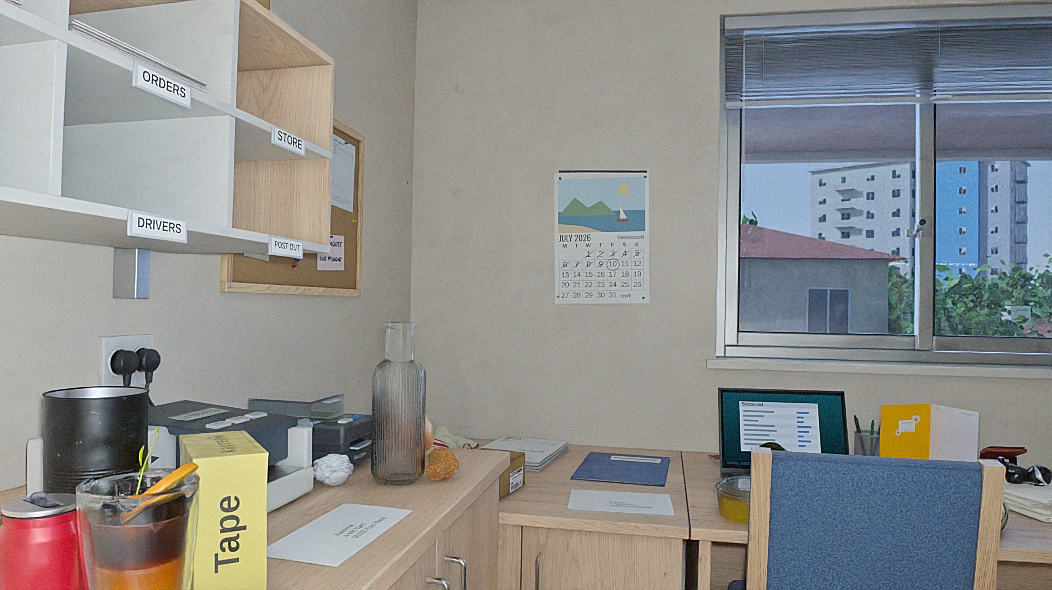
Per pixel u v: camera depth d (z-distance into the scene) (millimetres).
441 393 2257
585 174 2156
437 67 2271
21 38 573
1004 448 1710
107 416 672
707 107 2087
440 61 2269
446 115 2263
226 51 822
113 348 1023
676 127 2106
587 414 2156
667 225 2109
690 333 2092
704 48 2090
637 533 1367
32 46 580
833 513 1212
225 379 1314
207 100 775
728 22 2090
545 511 1440
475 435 2231
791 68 2076
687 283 2095
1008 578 1794
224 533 639
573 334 2167
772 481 1240
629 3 2140
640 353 2123
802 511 1228
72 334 960
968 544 1160
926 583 1184
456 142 2255
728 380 2067
